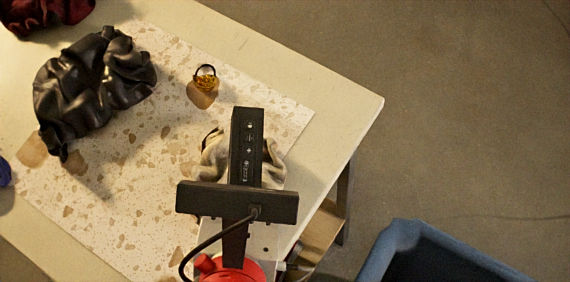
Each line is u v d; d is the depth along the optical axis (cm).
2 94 112.3
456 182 190.2
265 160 100.6
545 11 215.1
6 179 103.3
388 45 213.3
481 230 182.9
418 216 186.6
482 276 110.9
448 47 211.2
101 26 117.0
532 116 197.6
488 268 108.1
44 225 100.3
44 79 105.9
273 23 220.8
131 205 100.5
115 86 102.7
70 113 101.7
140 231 98.4
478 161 192.5
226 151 98.6
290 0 224.6
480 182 189.5
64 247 98.4
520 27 212.8
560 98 199.6
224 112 106.5
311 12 221.6
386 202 189.3
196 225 98.2
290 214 60.4
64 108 101.8
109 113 104.7
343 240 177.8
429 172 192.3
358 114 104.7
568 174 188.0
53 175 103.9
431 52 210.8
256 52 111.5
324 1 223.3
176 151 104.0
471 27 214.1
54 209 101.2
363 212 188.5
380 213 188.0
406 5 220.1
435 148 195.6
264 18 222.0
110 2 119.4
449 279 121.9
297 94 107.2
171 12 117.0
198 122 106.0
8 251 191.4
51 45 116.2
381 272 116.4
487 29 213.4
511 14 215.5
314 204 98.5
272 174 98.0
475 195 187.8
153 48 113.4
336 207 154.3
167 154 103.9
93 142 106.0
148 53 106.2
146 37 114.6
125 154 104.5
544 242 179.4
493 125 197.4
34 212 101.5
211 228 72.6
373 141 198.3
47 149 103.0
